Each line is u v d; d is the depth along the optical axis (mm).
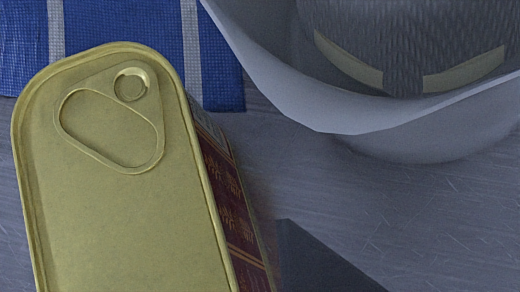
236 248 238
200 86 320
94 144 242
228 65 319
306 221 288
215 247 218
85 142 243
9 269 322
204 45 326
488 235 264
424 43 210
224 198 249
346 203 285
